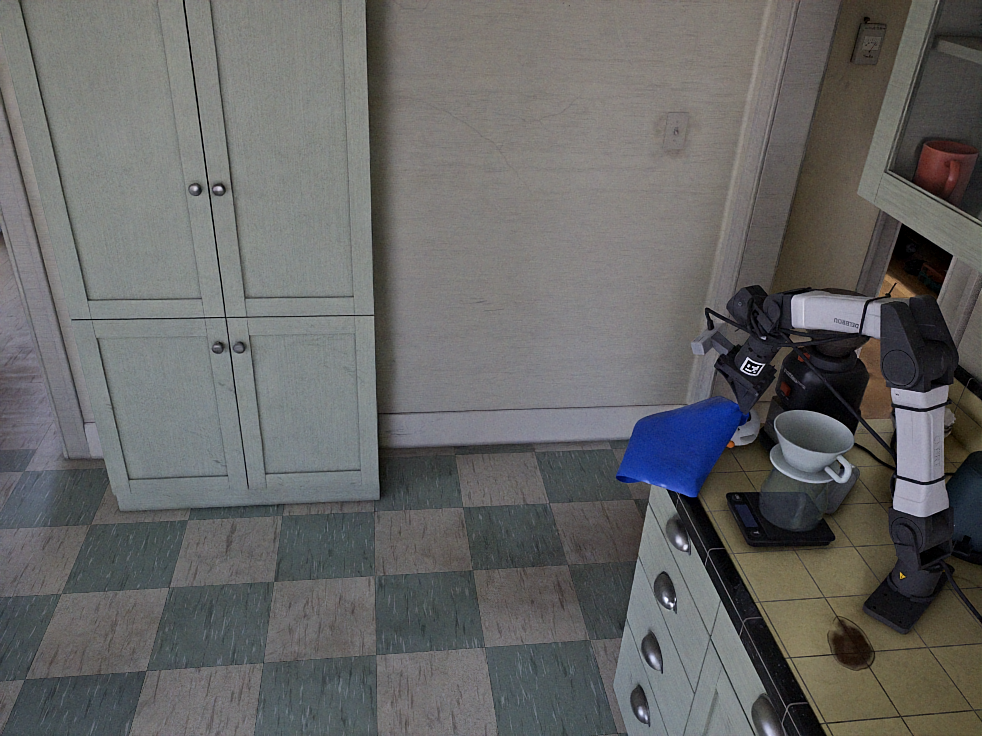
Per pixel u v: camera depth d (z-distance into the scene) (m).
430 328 2.879
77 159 2.108
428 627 2.364
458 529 2.730
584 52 2.461
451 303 2.838
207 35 1.990
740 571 1.326
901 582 1.276
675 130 2.615
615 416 3.160
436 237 2.706
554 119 2.554
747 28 2.485
